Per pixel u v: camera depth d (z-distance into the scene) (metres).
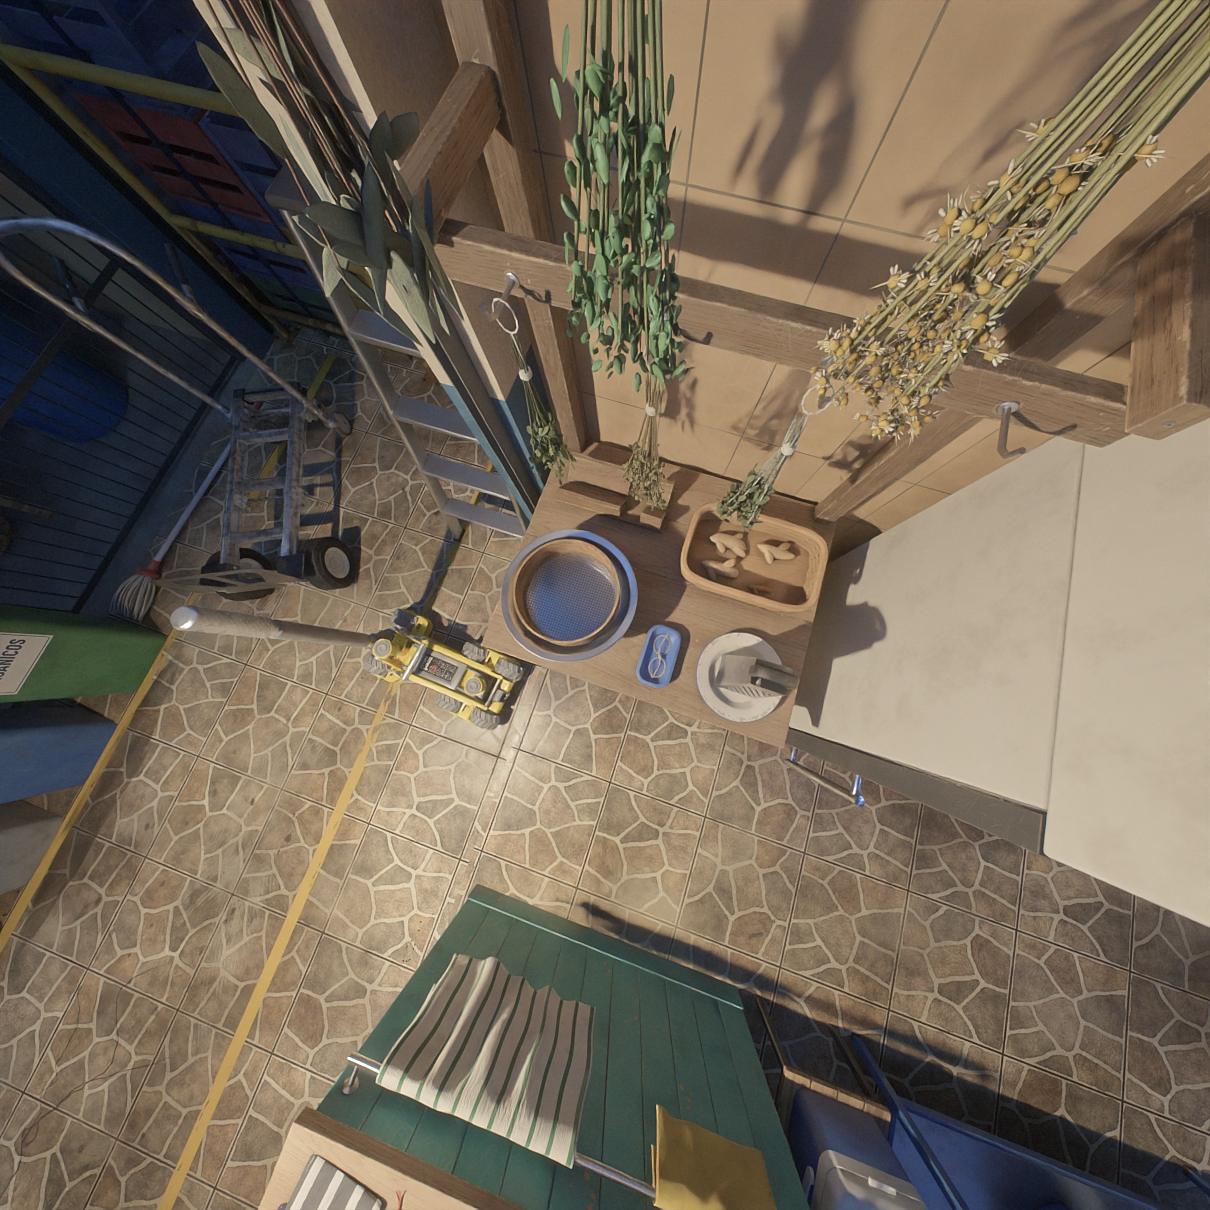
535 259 0.356
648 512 0.904
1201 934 1.470
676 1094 1.003
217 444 1.987
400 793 1.625
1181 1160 1.335
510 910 1.459
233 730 1.690
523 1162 0.773
